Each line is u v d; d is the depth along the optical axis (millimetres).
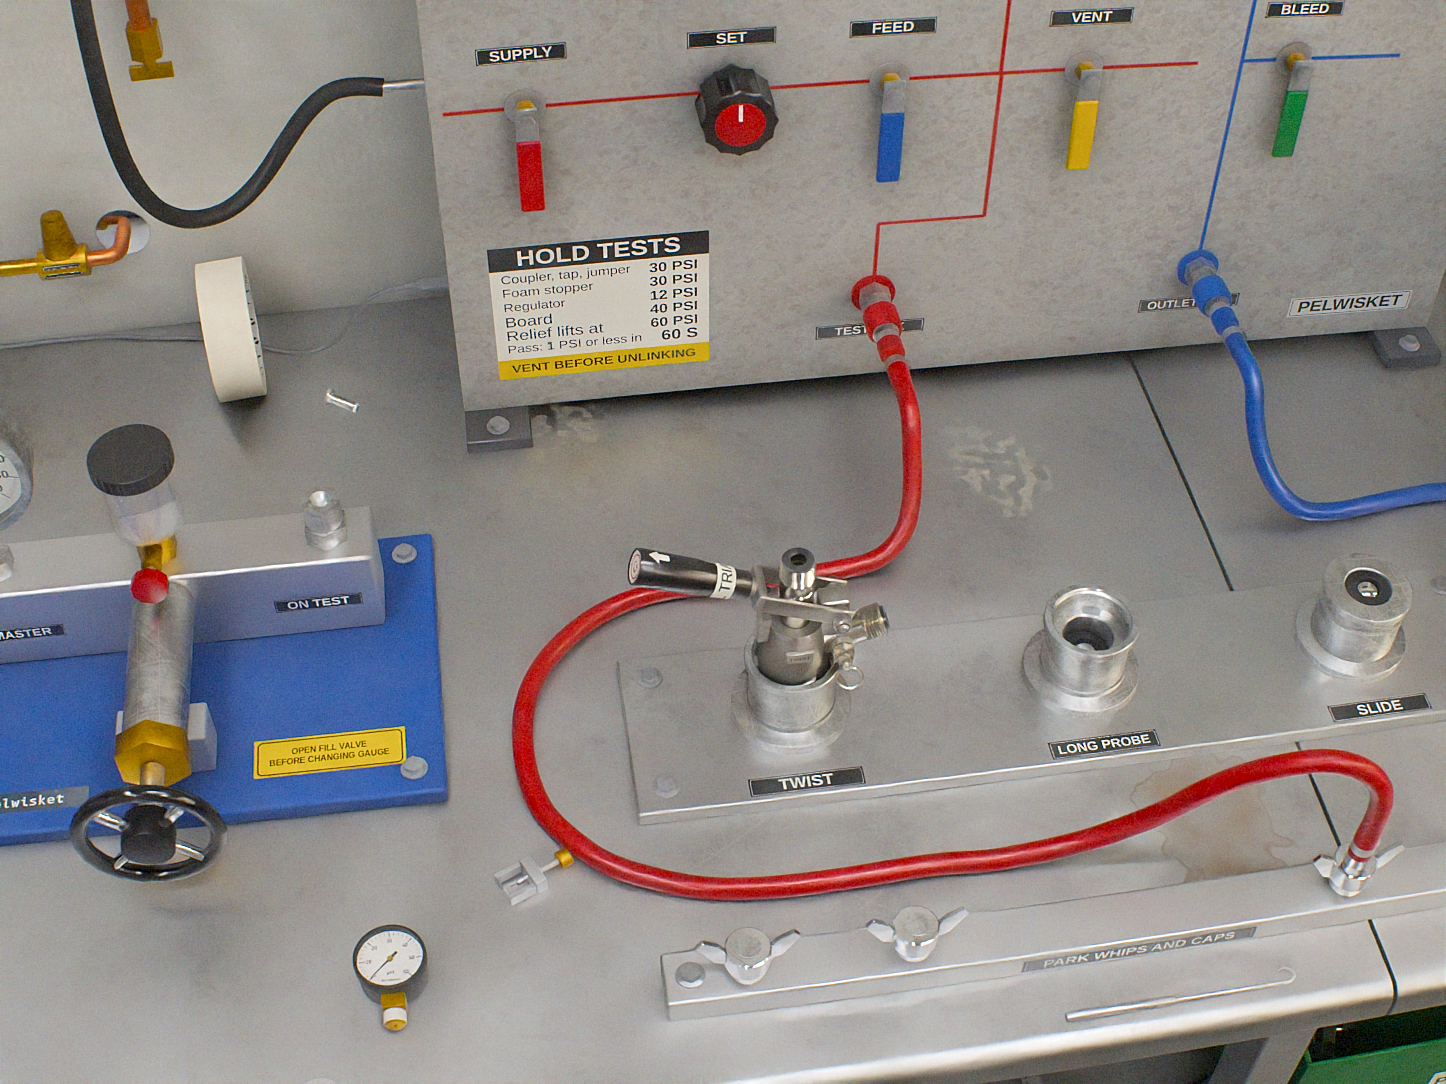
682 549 1343
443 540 1346
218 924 1124
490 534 1351
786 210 1325
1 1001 1081
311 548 1225
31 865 1149
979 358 1462
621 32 1196
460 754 1216
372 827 1176
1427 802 1196
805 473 1397
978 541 1352
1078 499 1382
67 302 1474
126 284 1471
